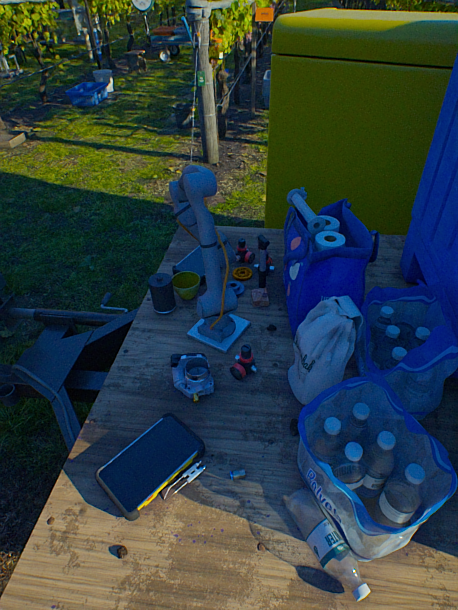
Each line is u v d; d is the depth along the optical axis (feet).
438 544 2.548
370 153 5.728
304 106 5.812
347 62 5.217
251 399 3.418
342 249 3.490
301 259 3.708
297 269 3.728
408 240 4.516
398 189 5.822
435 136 3.797
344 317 2.819
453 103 3.413
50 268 8.156
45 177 11.622
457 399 3.400
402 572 2.431
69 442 3.413
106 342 4.485
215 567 2.459
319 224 3.821
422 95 5.014
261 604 2.314
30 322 6.945
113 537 2.594
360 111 5.477
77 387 4.123
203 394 3.449
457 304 3.099
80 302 7.322
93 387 4.121
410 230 4.469
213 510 2.719
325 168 6.191
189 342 3.946
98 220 9.679
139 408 3.357
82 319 4.989
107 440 3.130
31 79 22.144
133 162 12.610
